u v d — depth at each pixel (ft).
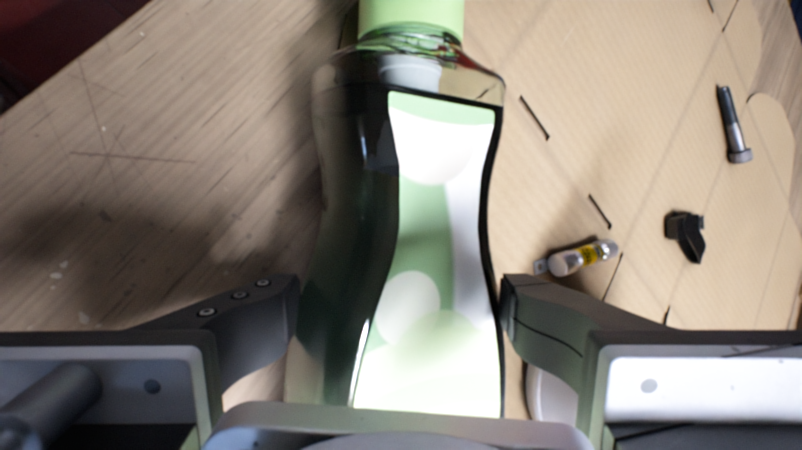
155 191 0.452
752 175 1.330
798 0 5.251
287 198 0.530
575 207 0.838
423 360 0.433
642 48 0.977
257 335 0.398
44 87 0.403
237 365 0.388
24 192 0.395
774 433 0.232
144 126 0.447
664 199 1.031
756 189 1.347
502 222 0.726
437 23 0.438
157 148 0.453
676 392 0.235
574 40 0.838
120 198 0.435
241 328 0.385
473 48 0.691
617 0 0.921
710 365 0.230
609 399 0.236
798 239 1.560
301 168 0.540
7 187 0.389
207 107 0.480
